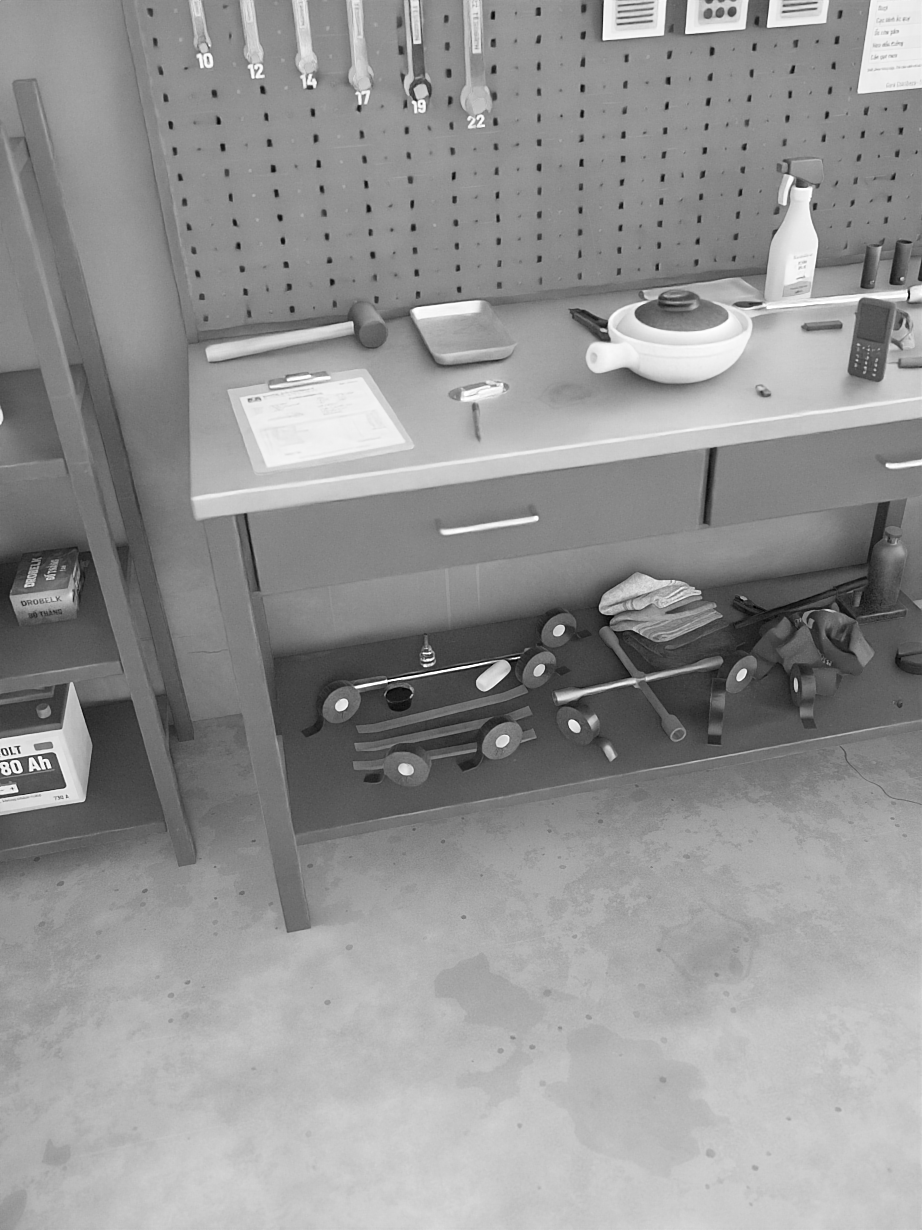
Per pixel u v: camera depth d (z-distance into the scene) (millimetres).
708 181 1989
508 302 2101
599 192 1959
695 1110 1664
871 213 2089
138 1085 1744
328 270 1936
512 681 2236
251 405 1699
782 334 1852
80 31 1714
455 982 1876
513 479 1562
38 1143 1671
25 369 1983
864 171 2040
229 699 2480
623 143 1921
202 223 1849
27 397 1835
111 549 1724
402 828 2184
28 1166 1642
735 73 1895
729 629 2349
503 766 2026
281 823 1829
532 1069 1733
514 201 1937
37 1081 1758
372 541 1570
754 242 2072
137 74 1705
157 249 1916
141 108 1791
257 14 1698
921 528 2624
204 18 1686
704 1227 1521
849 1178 1568
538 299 2111
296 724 2155
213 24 1693
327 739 2113
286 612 2384
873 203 2078
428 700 2198
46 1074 1768
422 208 1911
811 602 2327
